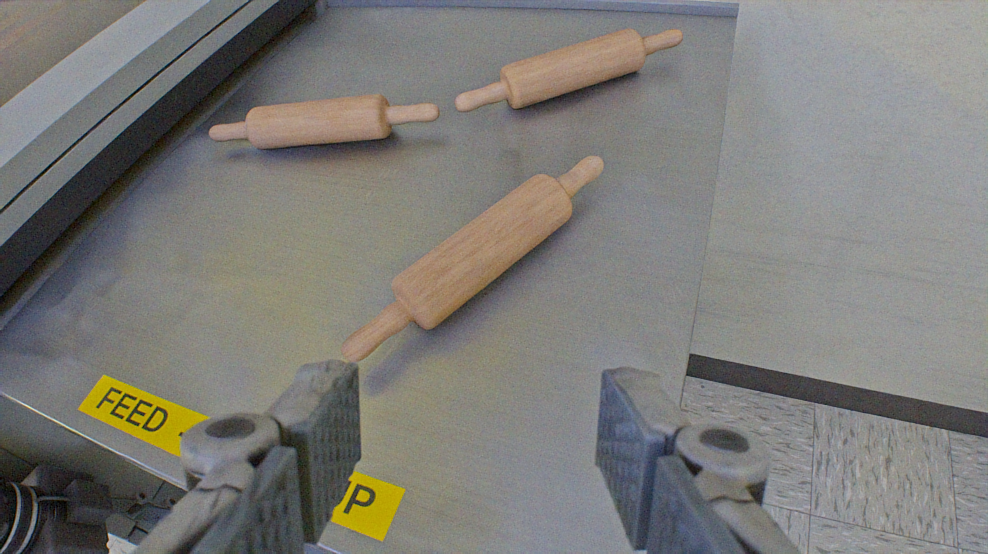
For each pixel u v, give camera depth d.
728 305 1.115
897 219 0.824
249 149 0.555
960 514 1.047
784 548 0.067
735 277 1.048
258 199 0.498
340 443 0.114
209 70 0.606
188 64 0.578
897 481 1.115
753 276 1.029
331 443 0.107
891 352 1.048
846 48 0.667
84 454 0.535
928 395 1.103
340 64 0.645
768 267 0.999
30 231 0.454
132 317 0.424
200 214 0.497
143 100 0.536
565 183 0.408
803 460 1.180
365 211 0.465
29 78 0.741
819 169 0.812
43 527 0.418
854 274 0.938
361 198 0.476
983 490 1.067
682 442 0.092
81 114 0.478
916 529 1.047
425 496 0.303
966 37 0.599
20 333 0.432
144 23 0.577
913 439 1.165
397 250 0.429
